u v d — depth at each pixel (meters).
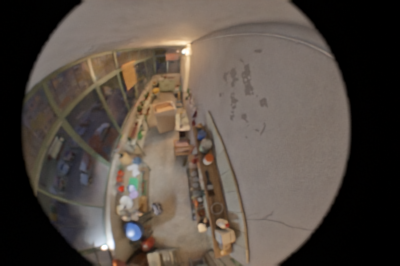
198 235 1.076
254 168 0.329
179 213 1.471
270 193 0.202
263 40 0.162
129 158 1.438
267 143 0.269
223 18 0.210
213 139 0.794
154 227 1.156
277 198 0.159
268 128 0.264
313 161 0.067
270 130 0.254
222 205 0.496
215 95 0.739
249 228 0.215
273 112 0.234
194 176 1.355
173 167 2.261
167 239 0.969
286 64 0.124
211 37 0.574
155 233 1.046
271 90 0.225
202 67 0.979
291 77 0.126
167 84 4.739
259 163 0.302
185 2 0.115
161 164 2.290
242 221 0.274
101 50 0.579
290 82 0.136
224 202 0.519
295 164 0.132
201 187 1.205
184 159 2.251
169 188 1.877
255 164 0.326
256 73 0.277
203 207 0.991
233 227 0.321
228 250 0.204
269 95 0.240
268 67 0.205
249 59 0.287
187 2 0.114
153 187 1.850
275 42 0.118
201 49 0.903
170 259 0.460
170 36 0.843
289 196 0.112
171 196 1.746
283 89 0.172
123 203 0.915
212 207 0.501
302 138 0.118
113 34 0.289
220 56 0.534
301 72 0.082
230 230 0.298
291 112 0.157
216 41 0.519
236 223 0.312
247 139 0.395
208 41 0.658
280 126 0.207
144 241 0.710
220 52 0.517
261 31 0.142
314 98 0.064
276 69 0.173
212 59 0.675
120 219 0.799
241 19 0.161
